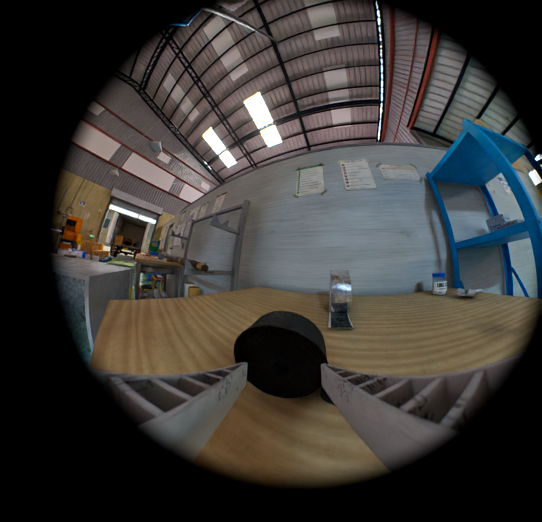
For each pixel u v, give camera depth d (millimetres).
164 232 3332
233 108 3484
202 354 86
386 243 505
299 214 712
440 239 390
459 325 82
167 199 4208
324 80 2439
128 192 2039
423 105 1100
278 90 2947
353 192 632
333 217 635
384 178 582
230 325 184
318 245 623
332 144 5443
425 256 411
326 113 3877
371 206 576
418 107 1218
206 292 850
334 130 4654
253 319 234
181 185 4946
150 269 711
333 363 108
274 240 724
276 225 749
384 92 2068
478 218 278
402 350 99
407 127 2112
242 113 3827
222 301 307
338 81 2375
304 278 601
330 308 284
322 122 4362
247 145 5699
